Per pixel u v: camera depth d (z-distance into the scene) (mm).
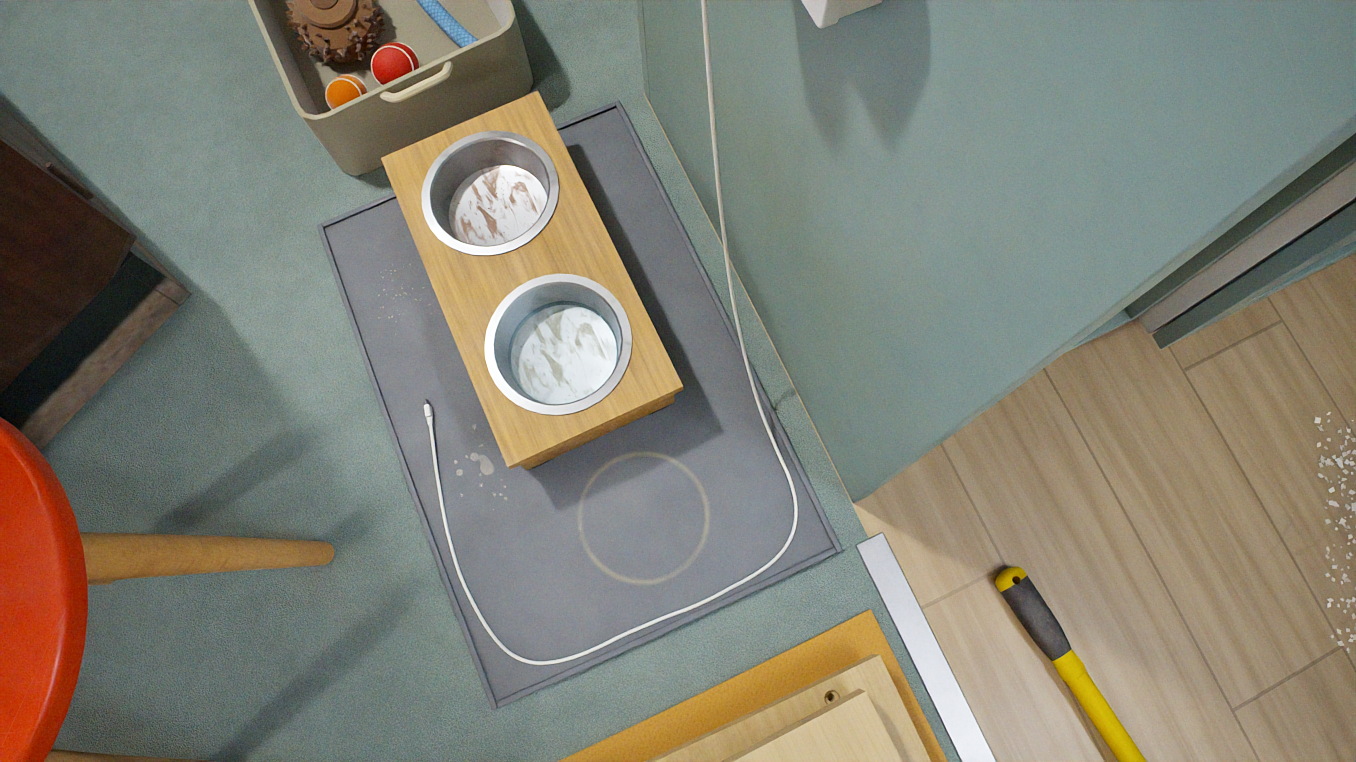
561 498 938
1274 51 226
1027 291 410
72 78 1114
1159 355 969
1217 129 258
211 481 956
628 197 1035
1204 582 898
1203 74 254
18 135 817
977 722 866
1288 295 985
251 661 901
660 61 925
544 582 914
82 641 492
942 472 939
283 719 884
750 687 878
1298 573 897
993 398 497
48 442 972
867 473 825
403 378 980
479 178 987
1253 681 868
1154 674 873
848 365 740
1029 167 366
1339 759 842
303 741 877
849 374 748
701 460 945
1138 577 901
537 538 927
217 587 923
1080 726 862
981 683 877
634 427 957
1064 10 302
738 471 941
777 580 905
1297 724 854
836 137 556
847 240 617
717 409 961
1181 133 273
